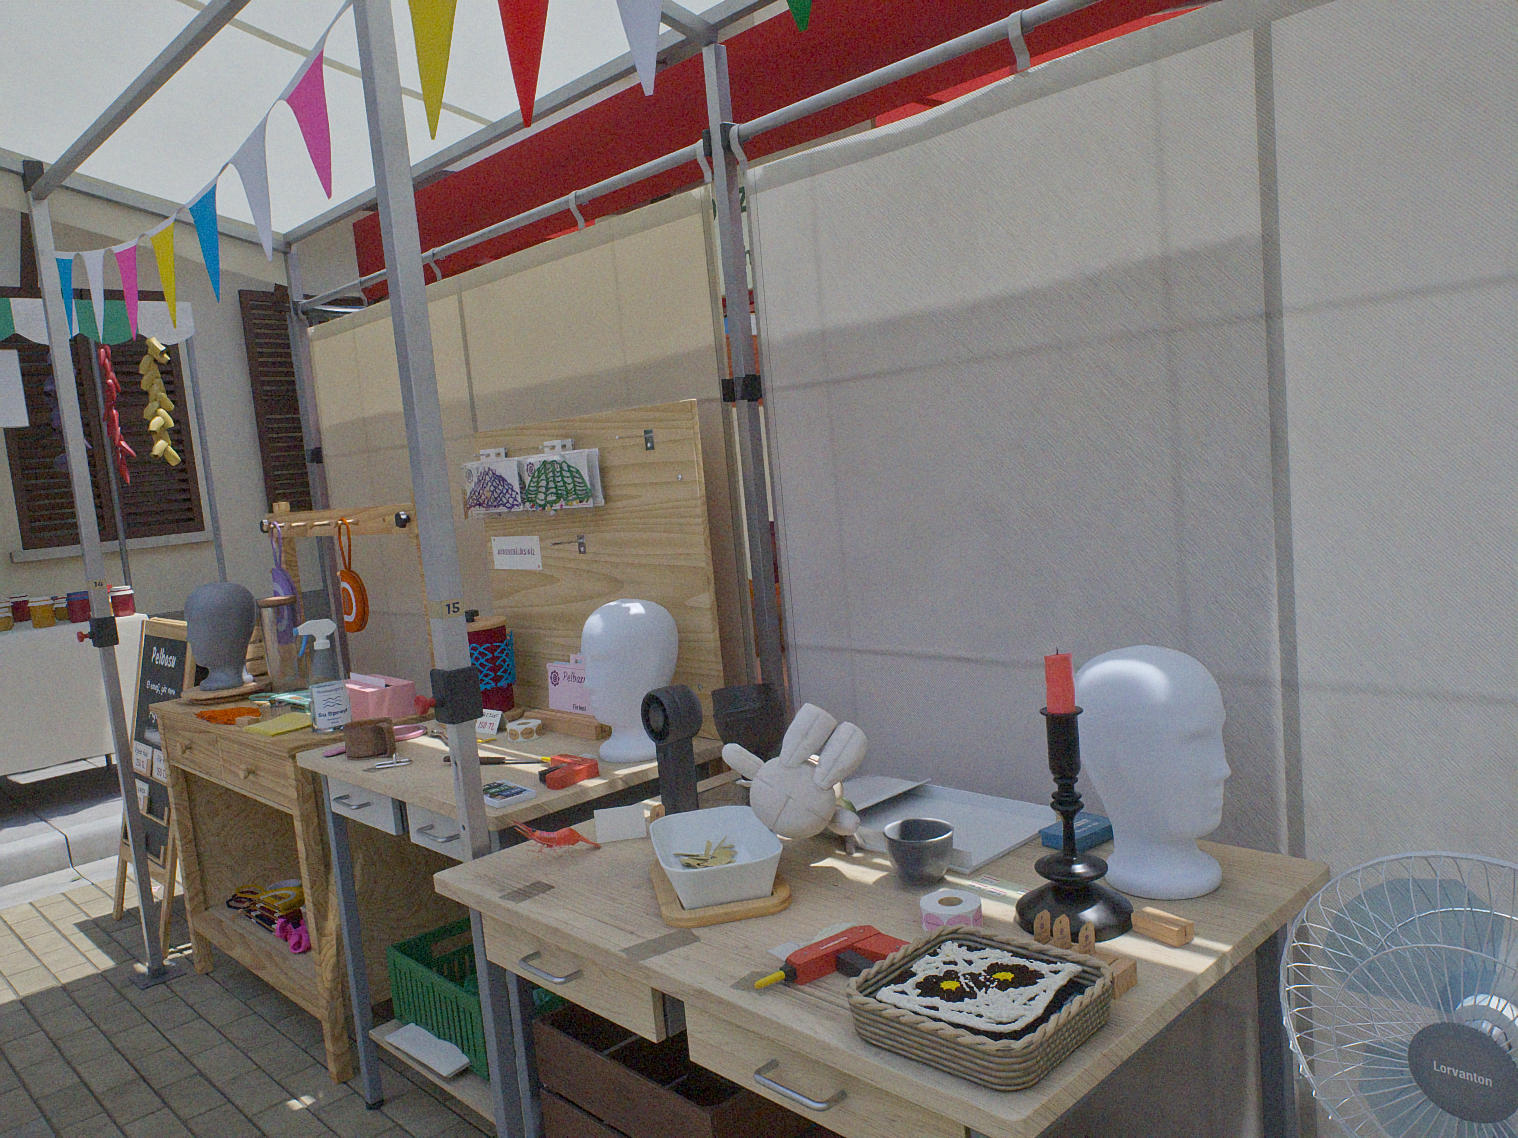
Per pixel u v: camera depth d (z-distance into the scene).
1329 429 1.392
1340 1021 1.483
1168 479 1.550
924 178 1.771
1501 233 1.239
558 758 2.042
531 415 2.642
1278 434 1.436
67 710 4.697
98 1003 3.097
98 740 4.766
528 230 2.905
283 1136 2.367
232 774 2.779
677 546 2.167
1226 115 1.428
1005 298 1.689
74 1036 2.913
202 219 2.151
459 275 2.782
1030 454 1.696
